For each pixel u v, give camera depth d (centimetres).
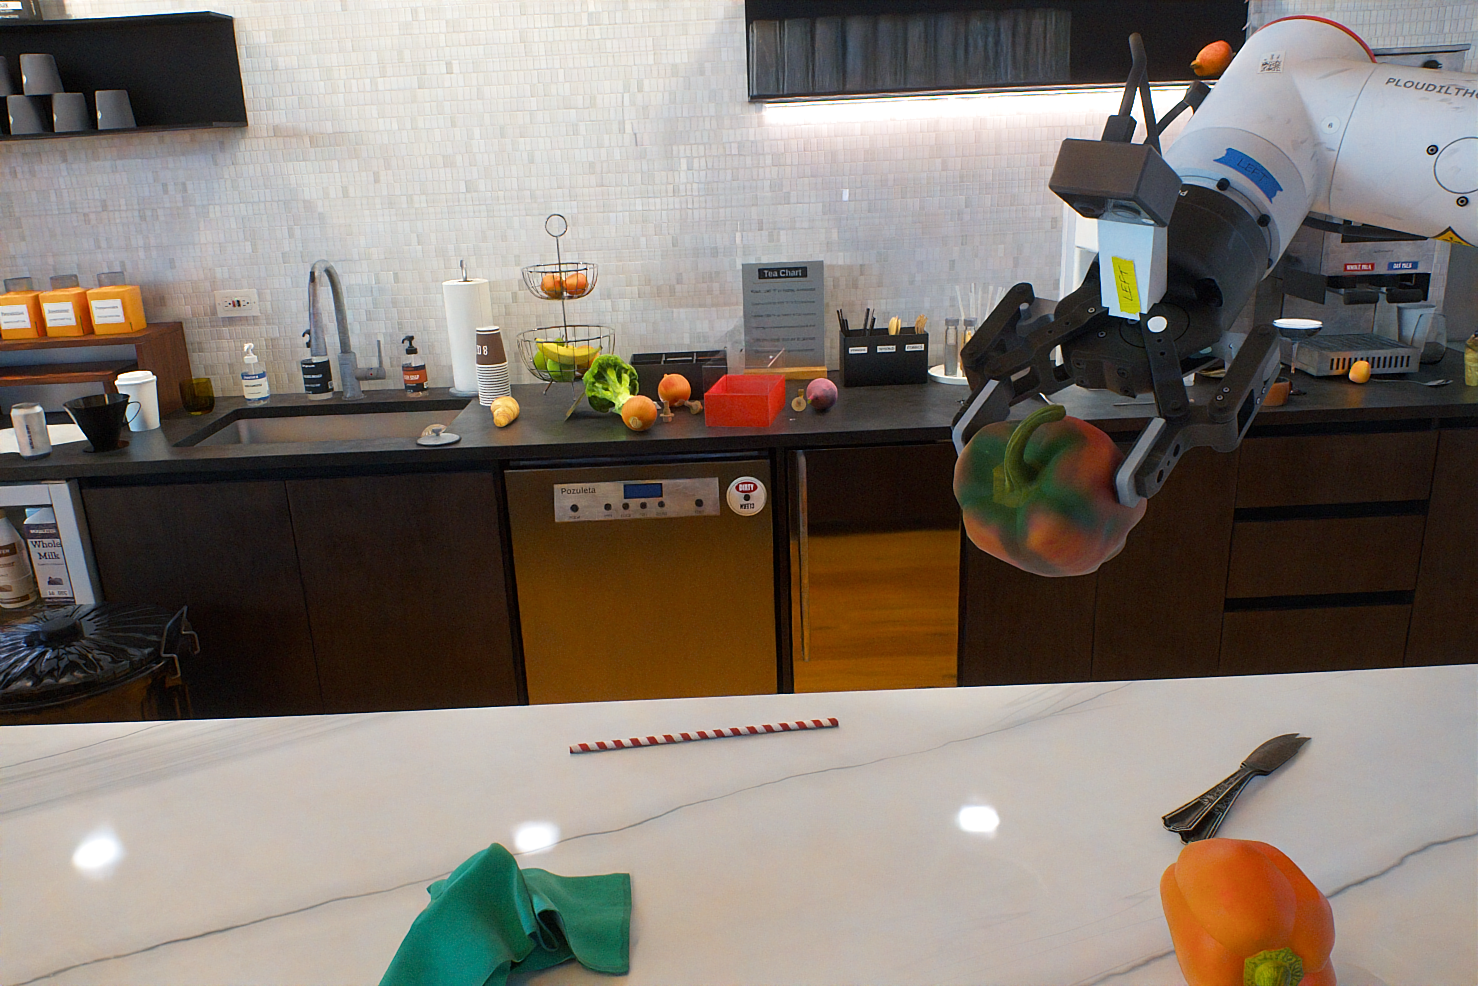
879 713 85.0
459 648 265.5
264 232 298.2
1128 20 283.6
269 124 289.7
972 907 63.6
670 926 63.1
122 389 271.9
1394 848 66.8
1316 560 260.8
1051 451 50.6
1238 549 259.7
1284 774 74.9
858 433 248.0
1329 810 70.8
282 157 292.3
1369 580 262.5
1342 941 59.5
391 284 302.9
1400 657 268.9
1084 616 264.6
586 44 284.7
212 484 252.2
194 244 299.0
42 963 61.9
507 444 248.9
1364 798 71.8
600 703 88.3
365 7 281.3
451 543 257.2
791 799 74.5
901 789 75.2
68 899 67.3
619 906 64.4
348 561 258.3
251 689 268.2
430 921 59.6
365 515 254.9
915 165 294.7
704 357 295.3
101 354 304.5
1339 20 284.5
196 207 296.0
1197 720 82.2
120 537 255.9
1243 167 55.6
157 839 73.1
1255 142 56.4
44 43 282.2
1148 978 57.7
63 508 251.5
